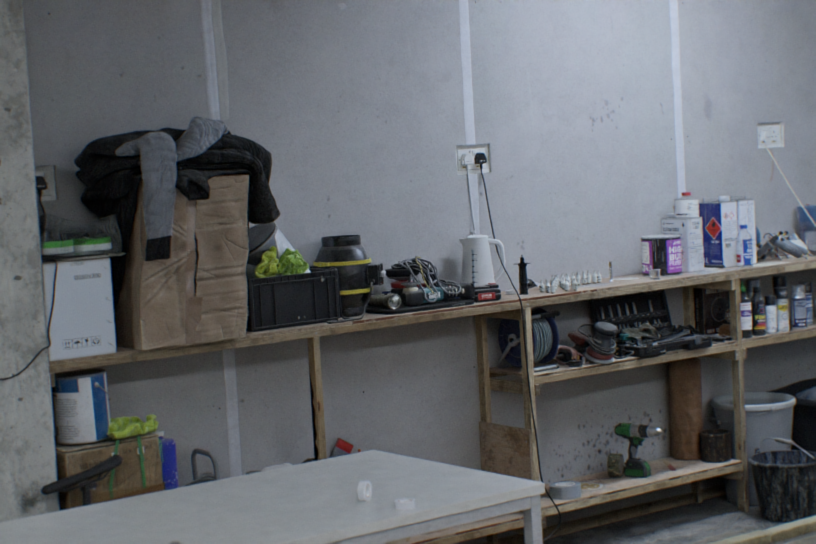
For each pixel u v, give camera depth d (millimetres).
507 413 6934
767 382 7881
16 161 5261
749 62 7745
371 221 6496
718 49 7620
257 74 6170
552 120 7035
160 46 5929
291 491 4833
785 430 7417
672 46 7443
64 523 4579
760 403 7692
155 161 5453
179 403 6015
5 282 5252
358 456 5314
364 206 6474
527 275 6977
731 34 7668
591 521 7213
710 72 7593
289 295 5967
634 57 7308
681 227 7281
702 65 7561
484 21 6802
